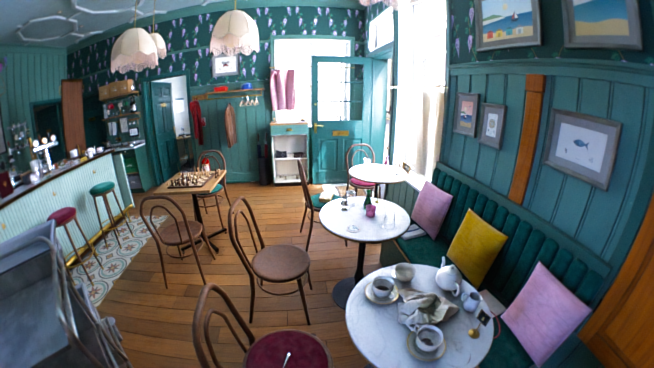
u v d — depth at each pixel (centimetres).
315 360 85.0
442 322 73.3
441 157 191.5
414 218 194.6
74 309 63.0
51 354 27.4
